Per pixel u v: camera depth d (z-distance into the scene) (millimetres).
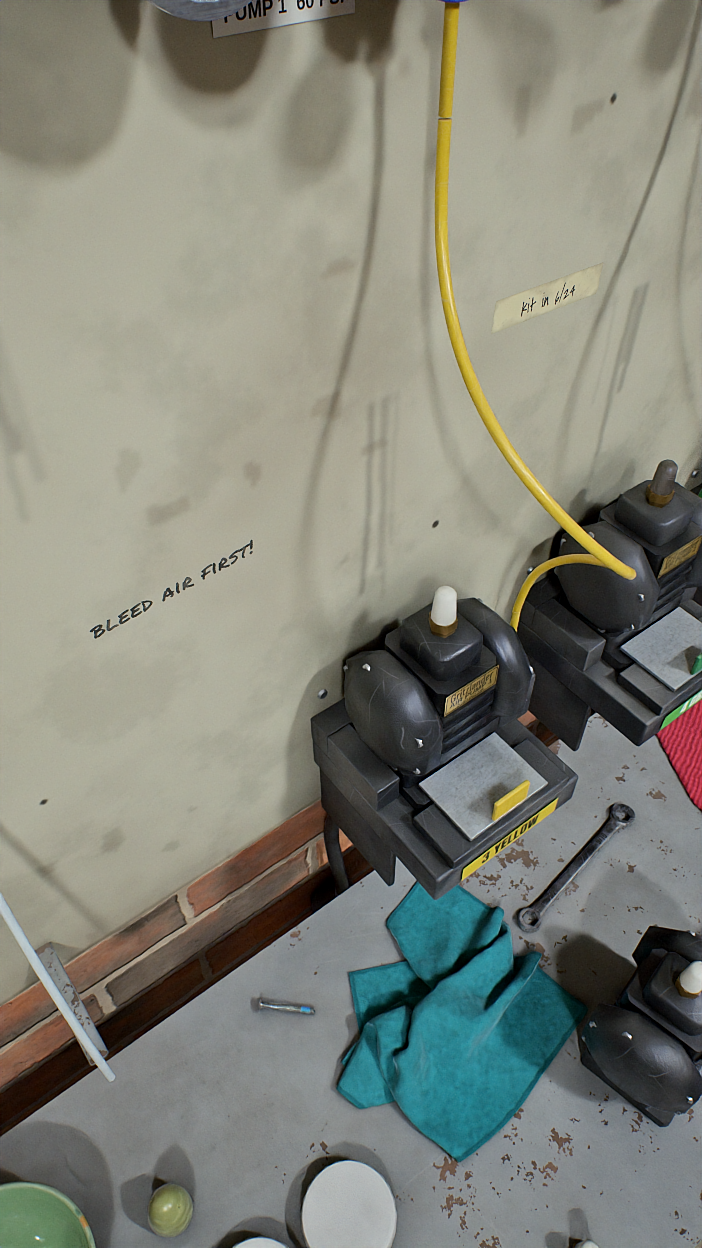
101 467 435
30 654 480
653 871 899
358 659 632
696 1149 730
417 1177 718
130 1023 939
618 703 748
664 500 695
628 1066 680
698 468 876
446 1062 758
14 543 430
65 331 381
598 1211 701
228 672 599
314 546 575
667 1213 700
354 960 838
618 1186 713
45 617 471
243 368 453
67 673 506
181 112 356
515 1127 742
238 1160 726
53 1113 751
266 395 473
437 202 417
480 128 455
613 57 482
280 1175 719
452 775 678
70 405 404
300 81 379
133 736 577
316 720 700
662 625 783
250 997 815
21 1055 835
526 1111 750
